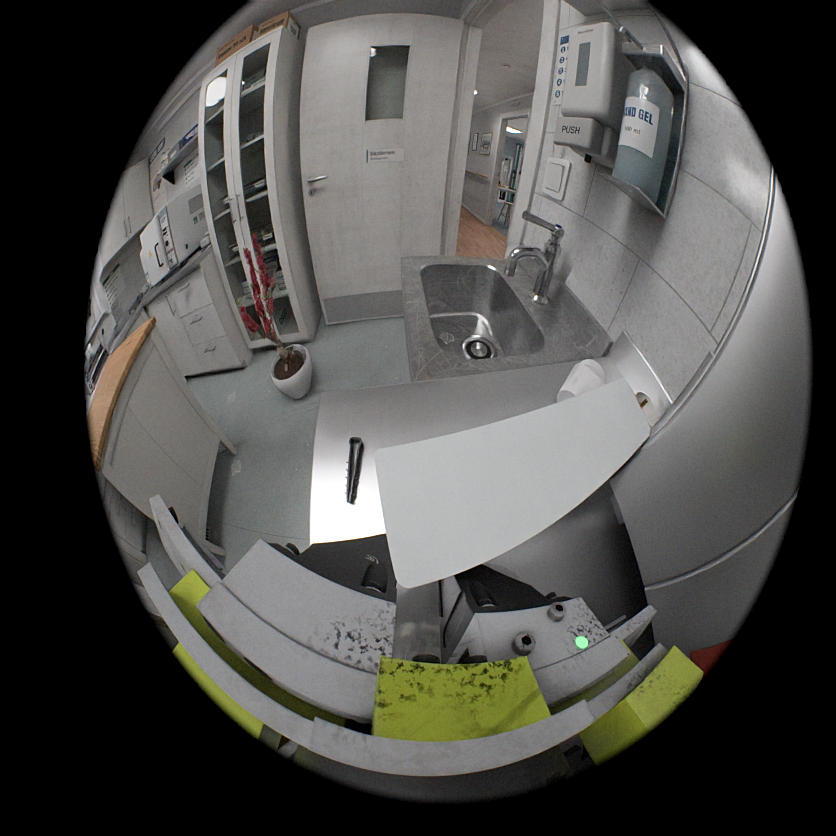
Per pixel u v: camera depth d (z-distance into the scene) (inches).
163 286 17.48
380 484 2.69
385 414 7.92
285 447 38.47
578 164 11.39
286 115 22.20
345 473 6.30
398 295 65.19
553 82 9.62
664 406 7.77
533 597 2.02
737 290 2.71
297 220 42.38
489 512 2.74
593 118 6.22
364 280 58.98
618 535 5.34
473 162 167.25
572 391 8.06
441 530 2.51
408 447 3.07
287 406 44.79
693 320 5.84
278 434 39.83
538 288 16.33
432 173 44.66
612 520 5.76
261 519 27.37
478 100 107.14
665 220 6.26
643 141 4.14
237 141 16.47
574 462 3.38
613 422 4.08
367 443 7.10
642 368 9.35
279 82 13.75
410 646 3.35
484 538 2.53
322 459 6.42
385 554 2.69
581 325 14.30
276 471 34.62
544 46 7.42
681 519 2.13
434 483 2.85
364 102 28.56
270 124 18.80
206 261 26.27
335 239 48.76
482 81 71.93
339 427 7.28
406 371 56.81
